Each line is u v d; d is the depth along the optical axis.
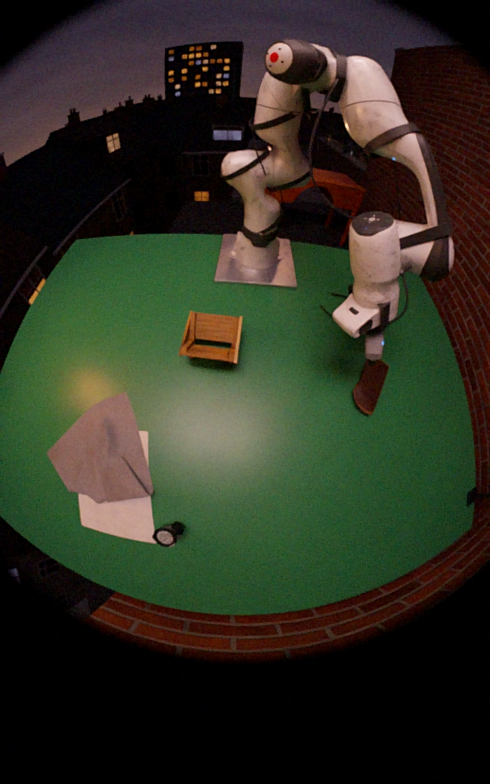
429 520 0.253
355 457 0.414
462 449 0.372
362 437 0.445
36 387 0.433
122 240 0.839
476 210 0.680
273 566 0.246
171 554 0.250
